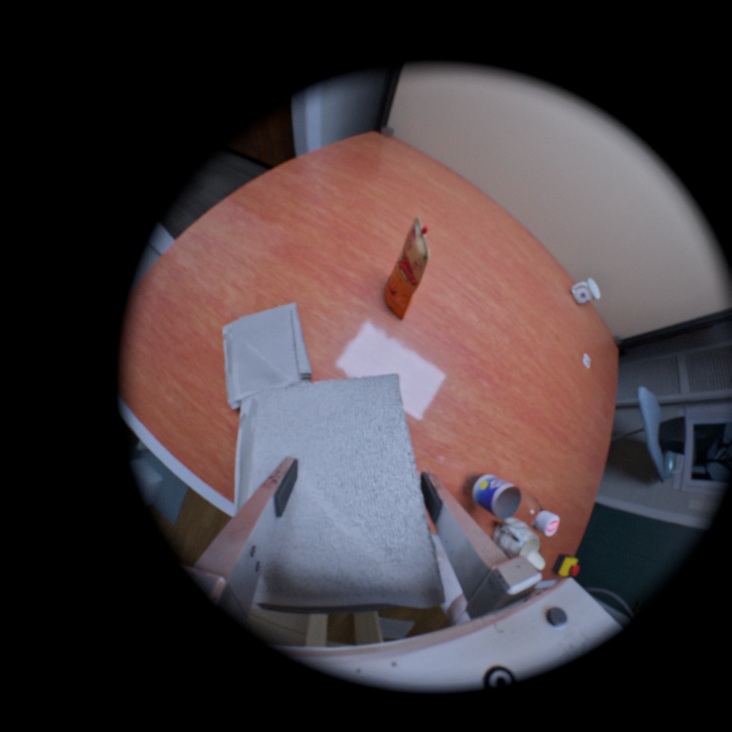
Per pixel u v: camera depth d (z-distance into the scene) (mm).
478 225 572
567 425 582
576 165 384
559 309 666
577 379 643
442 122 425
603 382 741
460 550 67
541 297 628
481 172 562
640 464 1303
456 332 462
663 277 487
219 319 267
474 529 72
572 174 417
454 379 441
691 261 360
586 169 377
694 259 347
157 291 200
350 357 364
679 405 1189
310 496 90
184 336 231
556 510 519
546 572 475
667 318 593
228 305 277
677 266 415
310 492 91
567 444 571
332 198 390
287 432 112
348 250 390
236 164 813
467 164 552
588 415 648
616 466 1516
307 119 468
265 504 53
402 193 477
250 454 101
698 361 956
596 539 1242
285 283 329
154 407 188
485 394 467
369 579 69
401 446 117
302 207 356
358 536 82
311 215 364
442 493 98
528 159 445
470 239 541
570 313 699
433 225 496
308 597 61
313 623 444
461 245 521
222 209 269
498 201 644
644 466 1258
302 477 96
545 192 522
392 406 131
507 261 590
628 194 360
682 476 885
